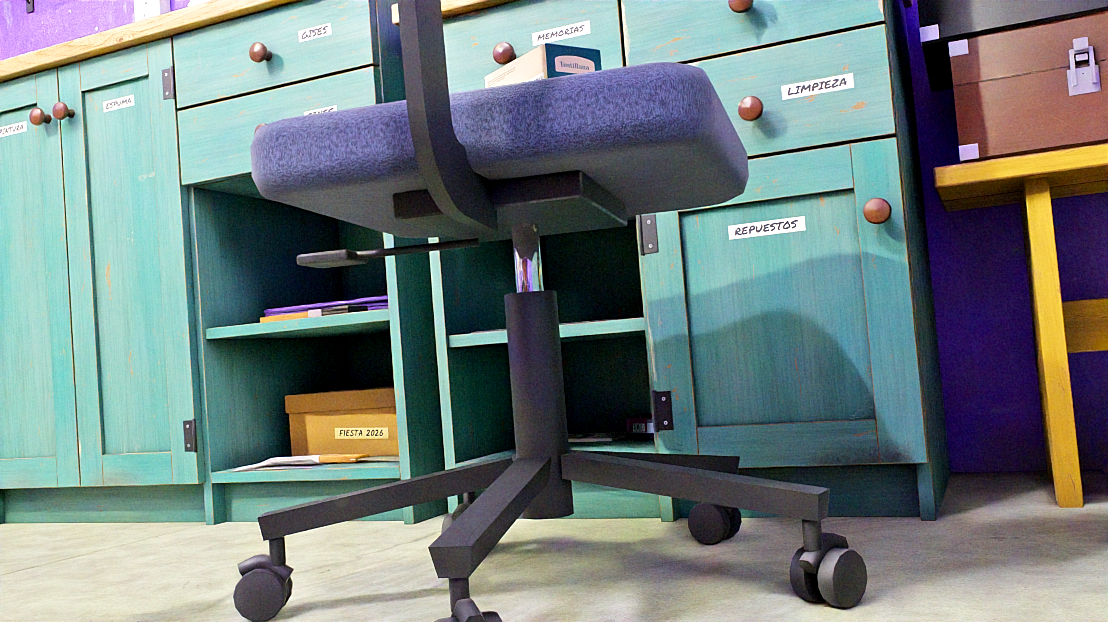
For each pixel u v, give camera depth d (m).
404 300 1.533
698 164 0.895
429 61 0.762
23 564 1.416
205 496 1.669
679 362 1.322
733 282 1.301
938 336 1.598
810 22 1.256
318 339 1.962
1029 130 1.241
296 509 0.974
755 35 1.285
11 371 1.853
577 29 1.388
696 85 0.797
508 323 1.003
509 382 1.671
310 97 1.565
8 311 1.859
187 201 1.689
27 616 1.071
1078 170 1.228
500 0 1.430
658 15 1.339
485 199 0.871
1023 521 1.160
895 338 1.209
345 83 1.538
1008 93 1.251
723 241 1.307
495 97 0.823
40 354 1.822
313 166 0.862
